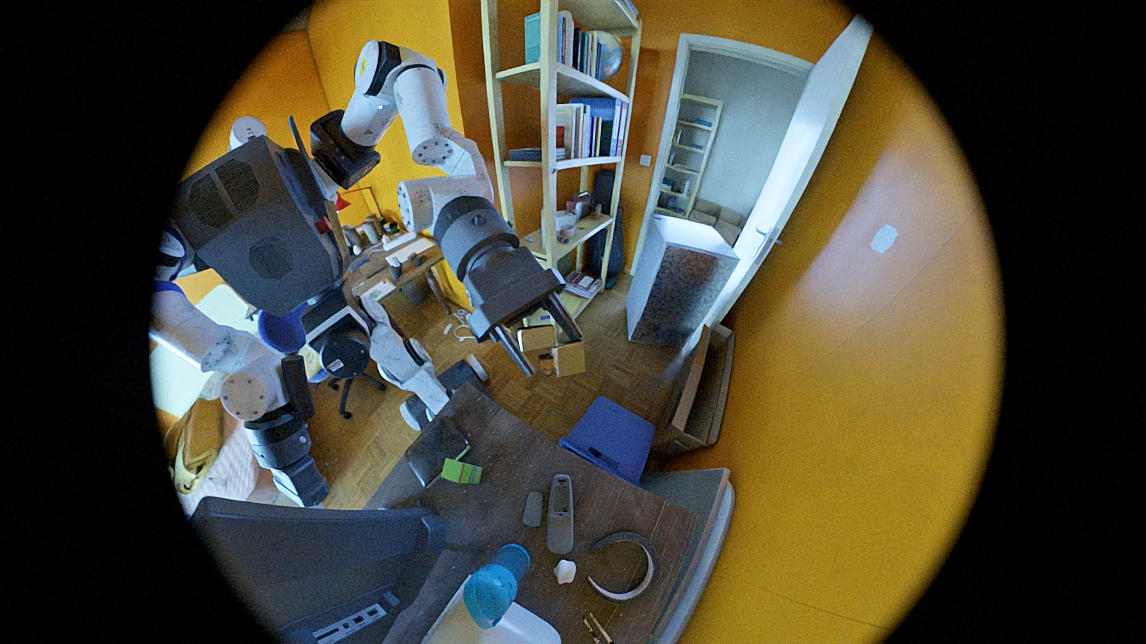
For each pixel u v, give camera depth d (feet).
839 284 1.139
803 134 1.462
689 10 1.306
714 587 0.845
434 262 3.204
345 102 1.882
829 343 1.120
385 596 0.443
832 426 0.817
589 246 6.528
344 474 2.626
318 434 2.949
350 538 0.373
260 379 0.334
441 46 0.974
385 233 4.321
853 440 0.620
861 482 0.456
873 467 0.431
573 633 0.658
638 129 3.830
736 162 5.897
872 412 0.564
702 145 6.158
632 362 4.929
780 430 1.317
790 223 2.443
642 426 2.855
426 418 3.238
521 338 0.649
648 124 3.634
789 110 3.381
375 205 4.604
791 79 2.577
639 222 5.721
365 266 3.222
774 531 0.792
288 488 0.407
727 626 0.522
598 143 2.670
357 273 3.070
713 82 4.120
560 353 0.721
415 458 1.203
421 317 5.521
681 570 1.120
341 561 0.300
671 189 7.633
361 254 3.608
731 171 6.264
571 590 0.849
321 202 0.691
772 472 1.147
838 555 0.348
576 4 1.057
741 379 2.517
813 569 0.408
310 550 0.220
